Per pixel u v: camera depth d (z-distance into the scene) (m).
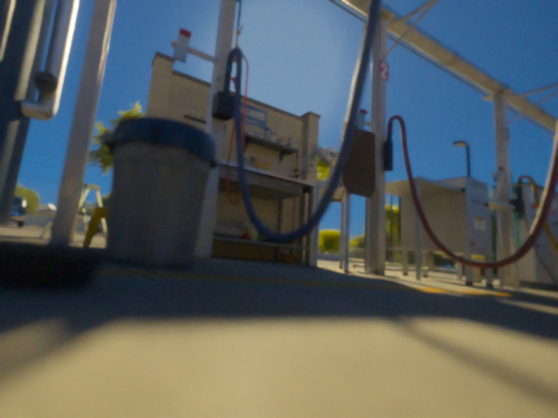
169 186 1.128
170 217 1.124
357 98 1.086
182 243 1.153
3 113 1.800
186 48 1.920
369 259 2.661
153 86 2.960
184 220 1.158
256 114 3.633
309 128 3.885
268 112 3.725
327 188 1.121
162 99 2.990
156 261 1.089
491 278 2.916
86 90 1.349
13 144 1.891
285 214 3.679
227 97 1.920
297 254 3.583
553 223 4.391
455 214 2.922
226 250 3.254
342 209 3.333
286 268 2.111
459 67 3.667
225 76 1.942
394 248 2.713
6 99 1.814
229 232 2.758
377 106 2.845
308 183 3.077
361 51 1.102
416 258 2.525
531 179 3.703
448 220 2.967
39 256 0.471
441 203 3.048
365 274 2.498
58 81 2.054
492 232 45.709
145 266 1.079
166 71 3.041
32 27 1.970
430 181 2.680
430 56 3.639
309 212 3.106
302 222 3.702
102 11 1.420
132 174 1.131
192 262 1.238
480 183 3.006
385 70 2.914
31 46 1.974
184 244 1.162
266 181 2.876
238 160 1.650
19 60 1.885
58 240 1.237
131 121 1.138
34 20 1.983
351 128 1.088
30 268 0.472
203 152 1.195
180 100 3.189
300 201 3.800
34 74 2.039
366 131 2.694
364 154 2.641
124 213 1.118
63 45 2.088
